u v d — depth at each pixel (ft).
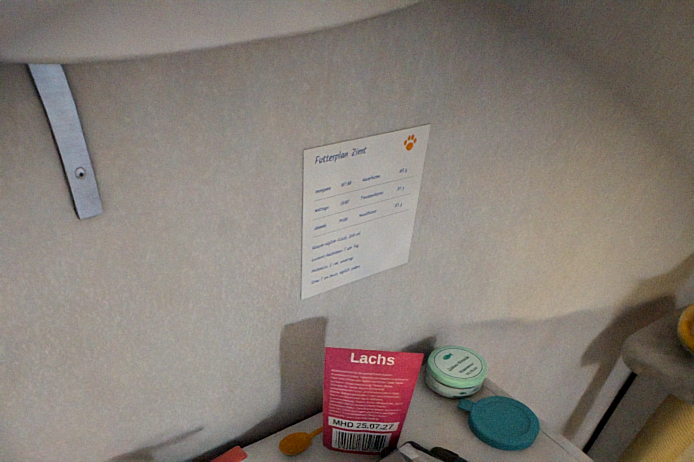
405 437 1.945
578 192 2.103
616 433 4.529
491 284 2.208
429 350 2.290
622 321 3.334
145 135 1.101
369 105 1.335
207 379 1.688
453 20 1.325
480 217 1.877
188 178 1.218
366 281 1.784
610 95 1.832
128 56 0.471
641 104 1.959
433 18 1.291
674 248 2.985
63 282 1.225
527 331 2.679
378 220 1.623
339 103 1.287
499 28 1.416
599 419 4.595
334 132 1.336
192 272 1.398
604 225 2.393
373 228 1.635
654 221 2.631
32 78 0.942
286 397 1.968
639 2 1.661
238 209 1.345
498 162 1.733
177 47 0.485
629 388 4.245
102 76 0.995
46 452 1.534
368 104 1.332
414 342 2.186
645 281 3.096
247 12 0.500
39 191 1.063
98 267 1.248
